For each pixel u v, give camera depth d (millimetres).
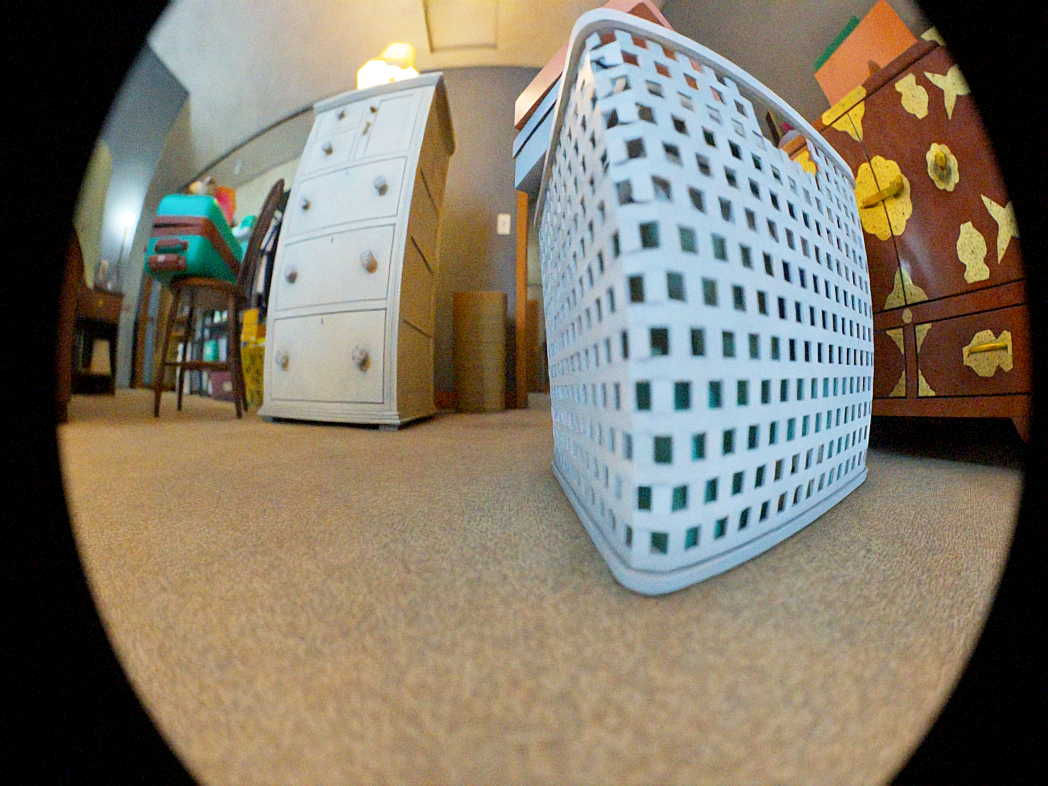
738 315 130
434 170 961
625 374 140
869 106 111
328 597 102
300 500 205
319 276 692
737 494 135
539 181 324
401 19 1094
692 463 127
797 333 138
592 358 190
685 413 126
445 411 1414
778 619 80
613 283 144
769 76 580
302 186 682
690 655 81
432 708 61
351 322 706
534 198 3740
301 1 530
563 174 227
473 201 1644
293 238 676
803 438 142
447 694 69
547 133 269
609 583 143
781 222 136
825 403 146
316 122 687
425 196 903
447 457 454
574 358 241
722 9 630
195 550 68
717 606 105
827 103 383
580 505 233
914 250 116
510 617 118
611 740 52
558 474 328
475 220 1642
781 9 341
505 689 75
